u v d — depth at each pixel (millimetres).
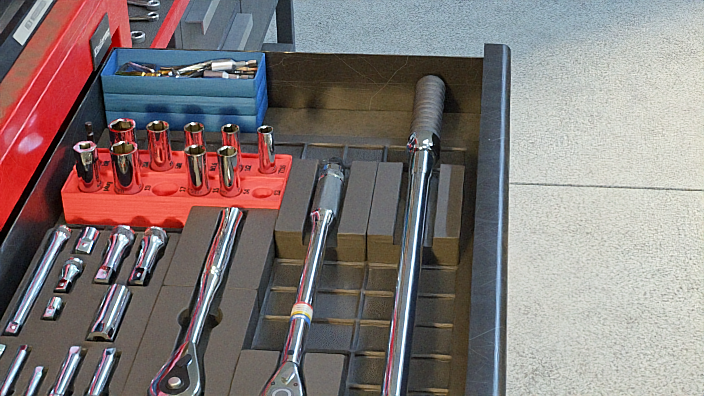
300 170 1309
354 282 1212
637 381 2447
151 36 1778
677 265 2744
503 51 1419
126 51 1470
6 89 1198
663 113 3271
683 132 3192
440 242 1210
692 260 2757
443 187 1277
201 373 1075
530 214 2914
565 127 3225
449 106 1468
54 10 1336
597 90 3377
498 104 1322
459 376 1094
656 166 3067
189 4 2234
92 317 1133
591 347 2532
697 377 2452
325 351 1127
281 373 1048
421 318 1166
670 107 3295
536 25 3698
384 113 1475
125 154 1257
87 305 1147
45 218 1267
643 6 3784
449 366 1111
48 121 1253
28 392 1049
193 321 1109
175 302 1142
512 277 2724
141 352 1087
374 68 1453
